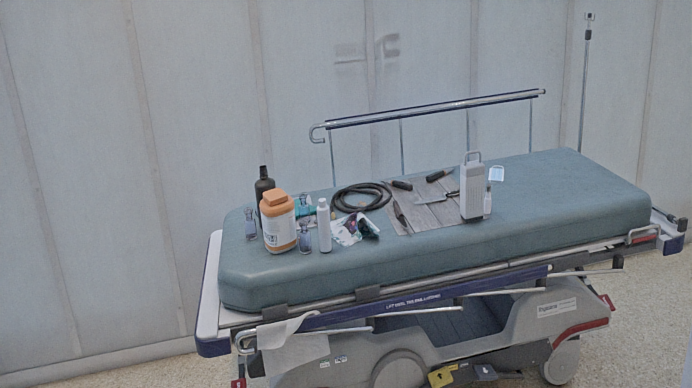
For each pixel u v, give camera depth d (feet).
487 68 8.599
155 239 8.330
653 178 9.944
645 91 9.334
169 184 8.115
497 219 6.562
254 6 7.588
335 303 6.177
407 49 8.239
